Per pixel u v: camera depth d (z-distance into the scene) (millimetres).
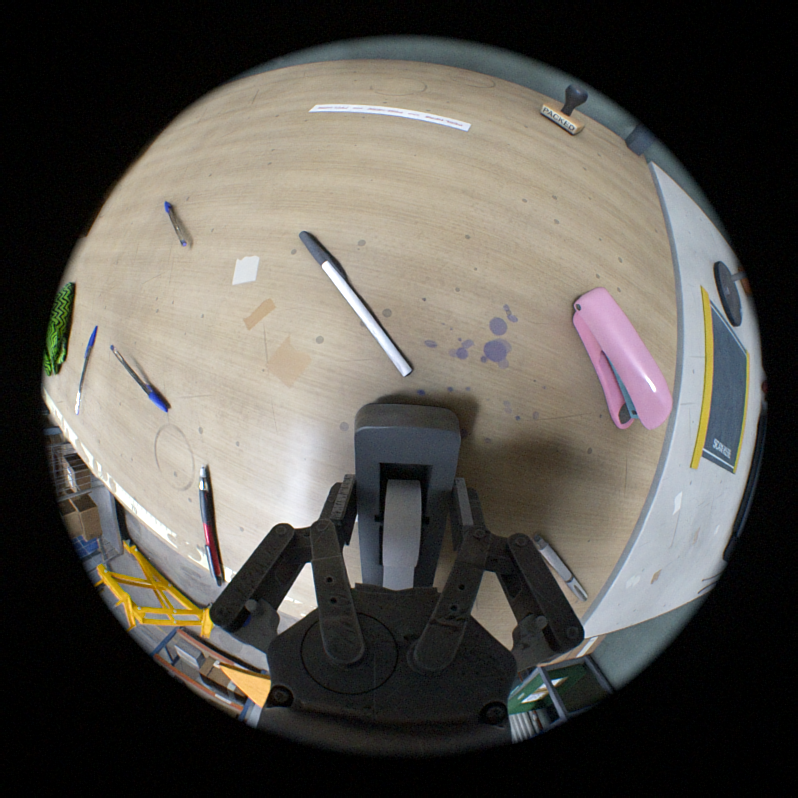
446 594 71
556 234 183
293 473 185
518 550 91
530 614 73
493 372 185
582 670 684
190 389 184
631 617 192
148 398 183
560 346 185
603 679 537
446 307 184
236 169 180
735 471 188
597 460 187
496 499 187
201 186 180
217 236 181
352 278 183
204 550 186
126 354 182
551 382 185
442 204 183
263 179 181
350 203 182
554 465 187
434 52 158
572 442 186
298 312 184
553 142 181
